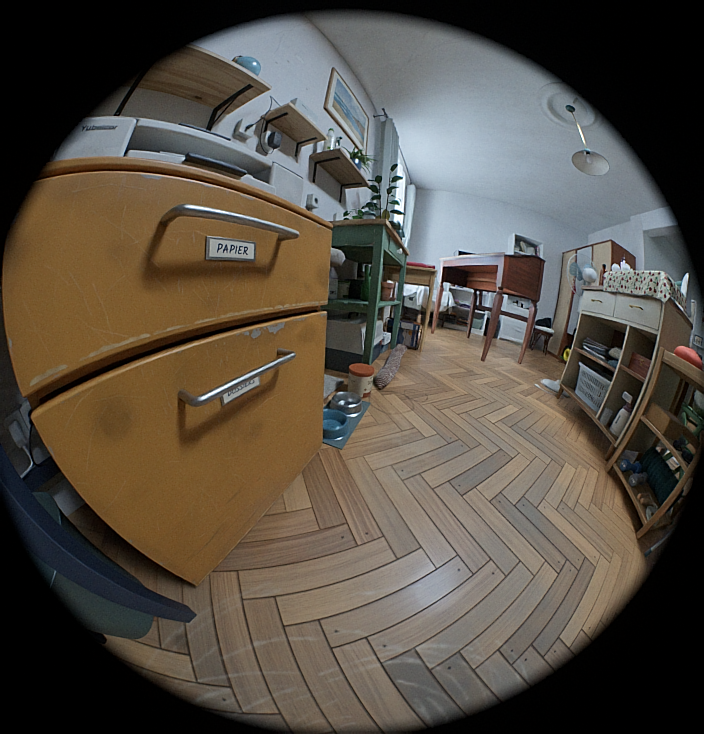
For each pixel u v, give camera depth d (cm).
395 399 94.4
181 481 17.1
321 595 24.2
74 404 6.6
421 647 12.9
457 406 91.1
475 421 79.7
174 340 16.3
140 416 12.6
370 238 81.1
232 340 21.6
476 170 169.1
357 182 100.1
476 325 312.6
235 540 26.2
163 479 14.9
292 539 34.9
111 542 16.9
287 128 47.5
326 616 20.2
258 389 27.6
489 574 24.2
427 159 180.9
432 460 59.5
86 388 7.6
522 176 132.7
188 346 16.6
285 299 28.3
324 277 36.2
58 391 8.3
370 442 66.9
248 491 28.8
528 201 183.3
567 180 82.5
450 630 15.0
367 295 106.7
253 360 25.5
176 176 9.0
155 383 13.8
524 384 123.1
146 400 13.1
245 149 16.8
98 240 5.7
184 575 15.1
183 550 16.1
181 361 16.1
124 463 10.8
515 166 120.8
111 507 8.6
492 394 104.9
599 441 55.6
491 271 179.5
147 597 7.7
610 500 24.9
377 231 77.8
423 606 21.2
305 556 31.7
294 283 29.1
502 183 172.7
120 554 16.1
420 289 281.5
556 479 44.0
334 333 111.6
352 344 109.6
